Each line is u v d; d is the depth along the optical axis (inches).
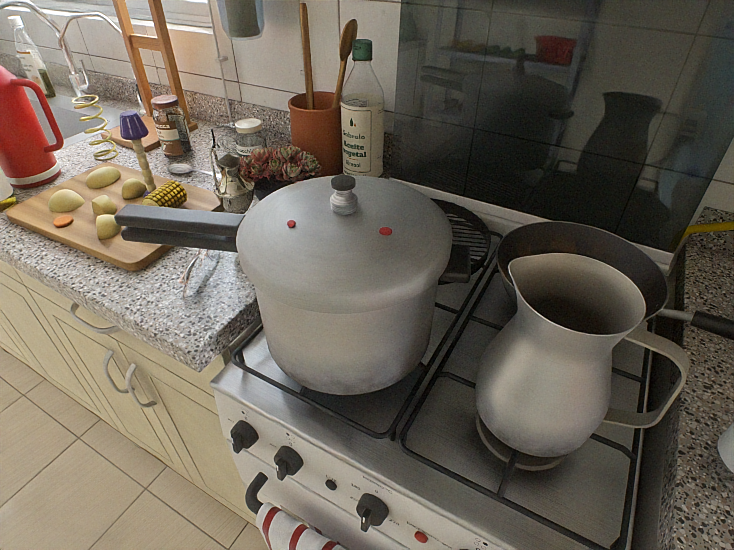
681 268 29.30
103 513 50.58
